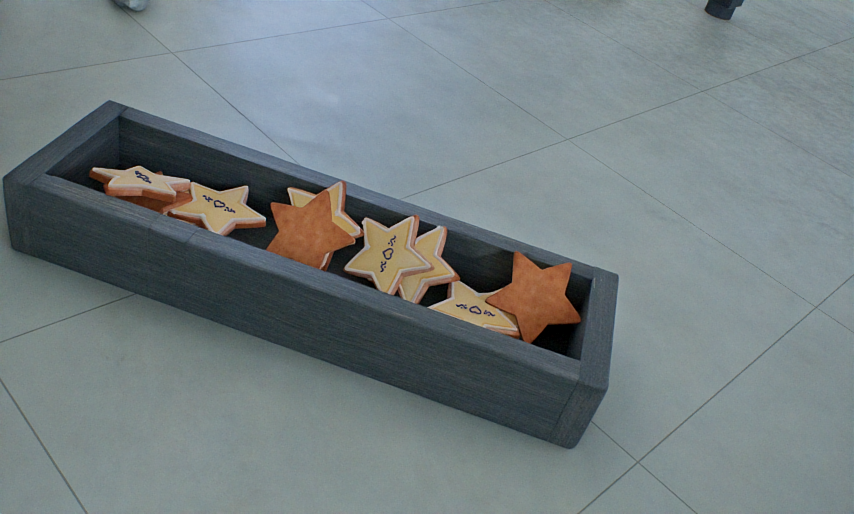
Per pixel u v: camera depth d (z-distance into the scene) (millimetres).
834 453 590
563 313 570
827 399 636
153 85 766
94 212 518
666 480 533
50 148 554
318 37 927
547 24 1124
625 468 533
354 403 523
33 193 522
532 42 1061
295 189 596
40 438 452
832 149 1015
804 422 609
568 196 782
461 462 506
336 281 516
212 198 586
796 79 1182
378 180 729
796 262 785
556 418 520
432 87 895
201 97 769
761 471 559
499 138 840
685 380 614
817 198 901
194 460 464
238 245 521
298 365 537
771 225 830
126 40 820
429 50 968
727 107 1042
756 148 966
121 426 470
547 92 953
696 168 890
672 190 839
